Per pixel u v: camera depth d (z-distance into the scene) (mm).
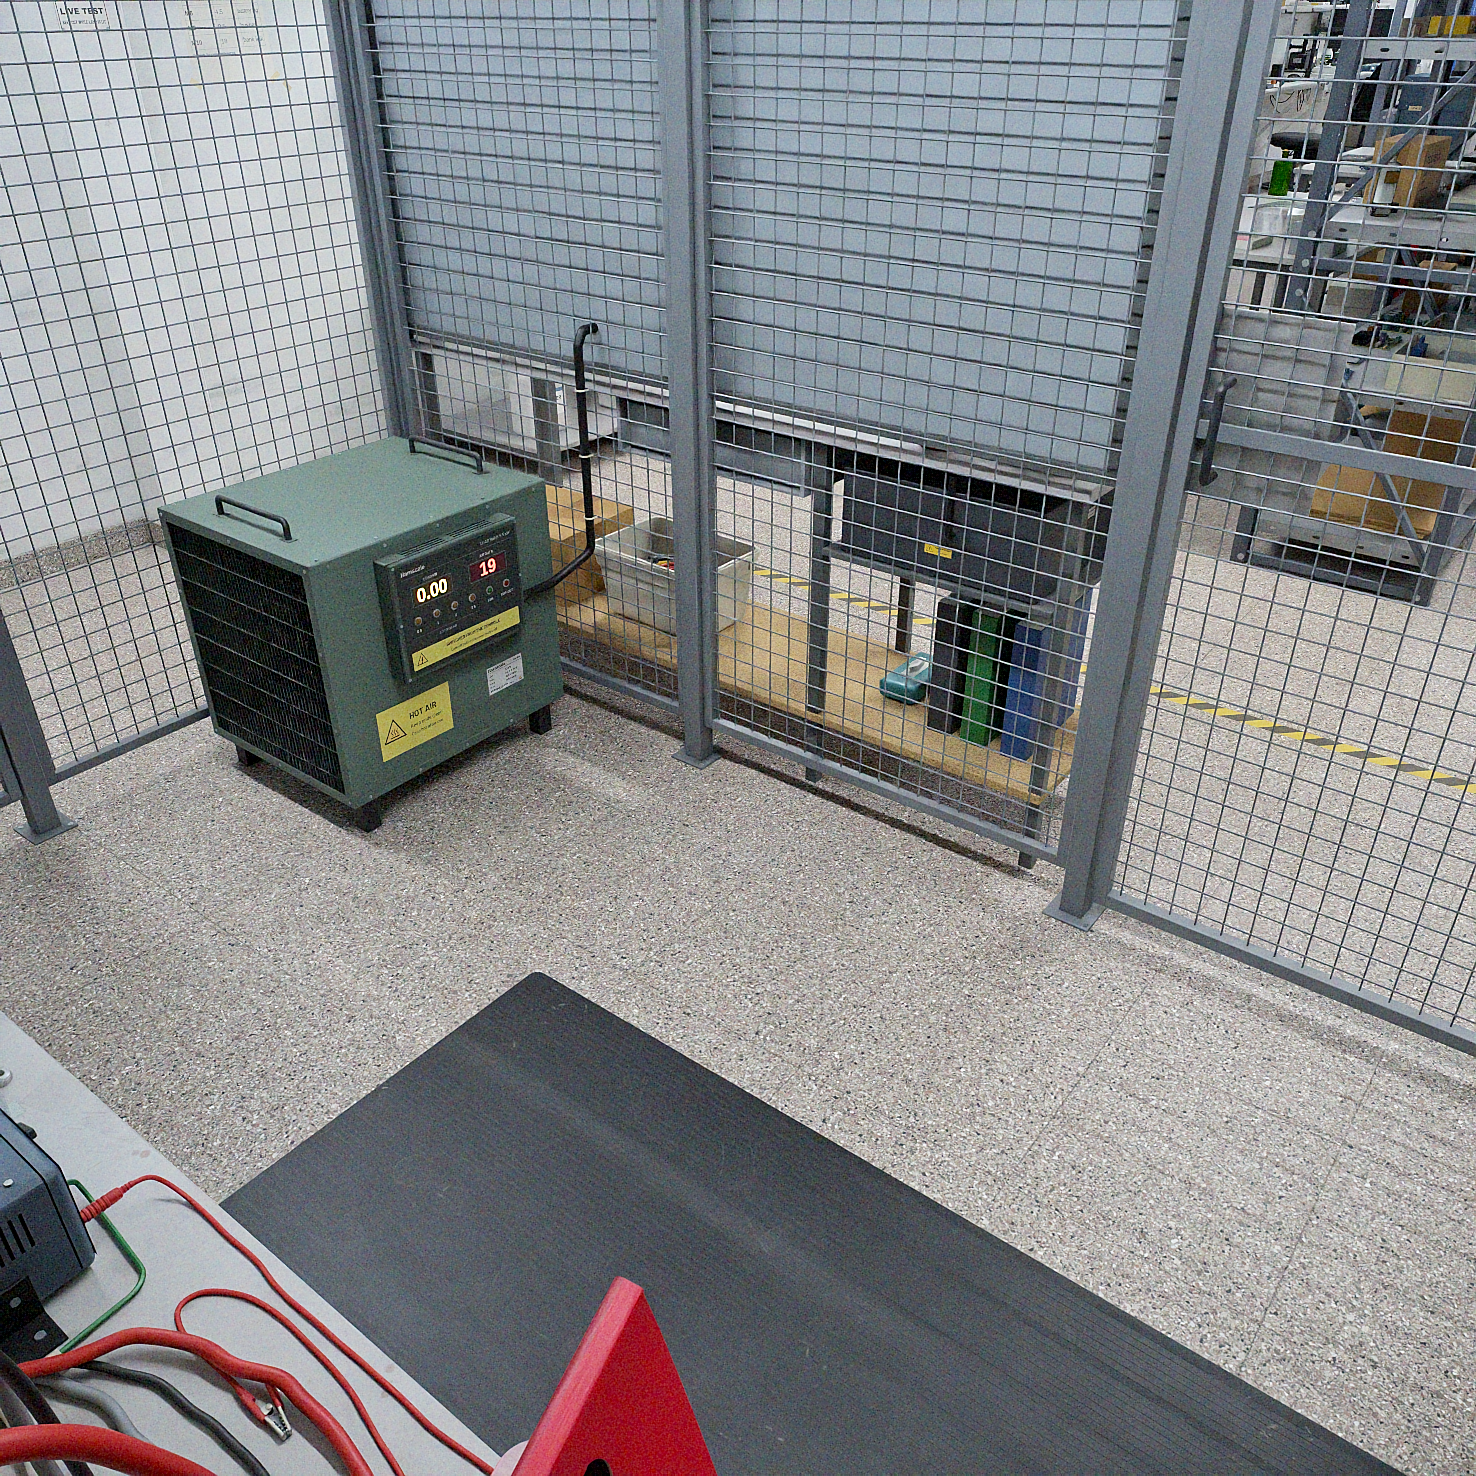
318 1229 1890
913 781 2966
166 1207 974
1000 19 1954
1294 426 1913
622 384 2793
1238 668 3456
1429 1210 1920
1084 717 2327
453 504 2708
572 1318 1763
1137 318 2003
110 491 4124
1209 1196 1943
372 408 4837
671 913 2544
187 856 2716
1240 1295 1796
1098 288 1991
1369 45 3329
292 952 2443
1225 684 3376
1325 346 1840
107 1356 868
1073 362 2111
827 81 2174
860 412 2414
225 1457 808
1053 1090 2131
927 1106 2102
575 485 4753
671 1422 480
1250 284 7966
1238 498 2011
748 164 2340
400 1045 2227
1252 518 3989
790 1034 2247
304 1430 823
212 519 2635
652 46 2362
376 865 2686
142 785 2960
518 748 3100
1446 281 3409
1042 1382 1680
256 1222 1902
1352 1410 1650
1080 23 1885
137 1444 446
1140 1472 1578
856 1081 2150
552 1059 2190
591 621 3287
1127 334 2035
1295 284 3632
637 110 2443
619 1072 2164
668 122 2335
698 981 2368
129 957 2432
